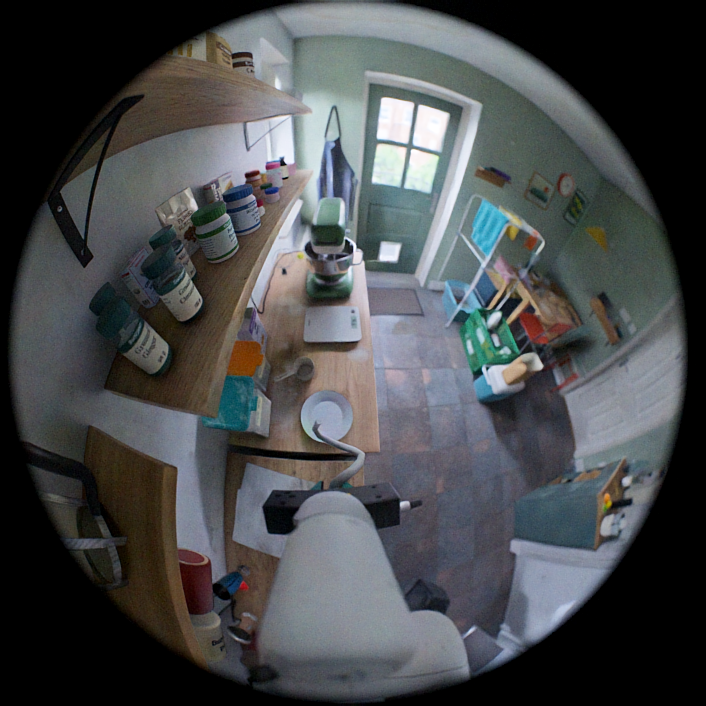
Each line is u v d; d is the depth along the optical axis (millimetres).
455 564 853
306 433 578
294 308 824
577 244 1132
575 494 527
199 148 243
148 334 137
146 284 197
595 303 975
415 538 1013
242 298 236
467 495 1161
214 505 391
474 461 1302
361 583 52
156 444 249
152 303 216
